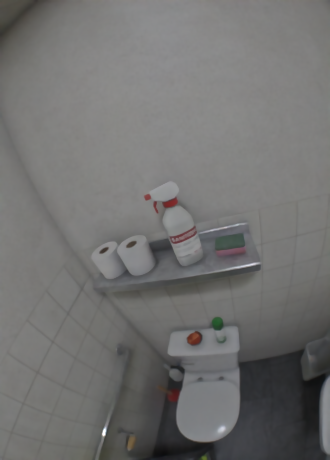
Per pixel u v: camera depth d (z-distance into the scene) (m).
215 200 0.581
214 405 0.810
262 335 1.008
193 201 0.600
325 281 0.665
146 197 0.494
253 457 0.511
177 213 0.511
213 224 0.633
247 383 1.133
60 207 0.718
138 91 0.427
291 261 0.648
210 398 0.863
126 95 0.438
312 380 0.826
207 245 0.632
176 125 0.471
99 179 0.616
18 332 0.477
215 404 0.814
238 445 0.671
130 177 0.593
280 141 0.422
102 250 0.698
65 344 0.651
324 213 0.498
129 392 0.909
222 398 0.832
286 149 0.429
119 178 0.601
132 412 0.853
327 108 0.300
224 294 0.826
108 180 0.612
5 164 0.540
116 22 0.281
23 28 0.243
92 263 0.874
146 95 0.431
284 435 0.559
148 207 0.645
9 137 0.550
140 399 0.979
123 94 0.437
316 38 0.149
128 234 0.729
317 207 0.496
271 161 0.465
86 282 0.883
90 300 0.876
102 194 0.648
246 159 0.483
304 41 0.184
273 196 0.525
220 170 0.522
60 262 0.757
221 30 0.261
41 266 0.656
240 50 0.291
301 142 0.400
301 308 0.802
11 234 0.551
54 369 0.551
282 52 0.249
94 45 0.338
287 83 0.309
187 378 1.088
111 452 0.536
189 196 0.593
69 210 0.718
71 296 0.768
